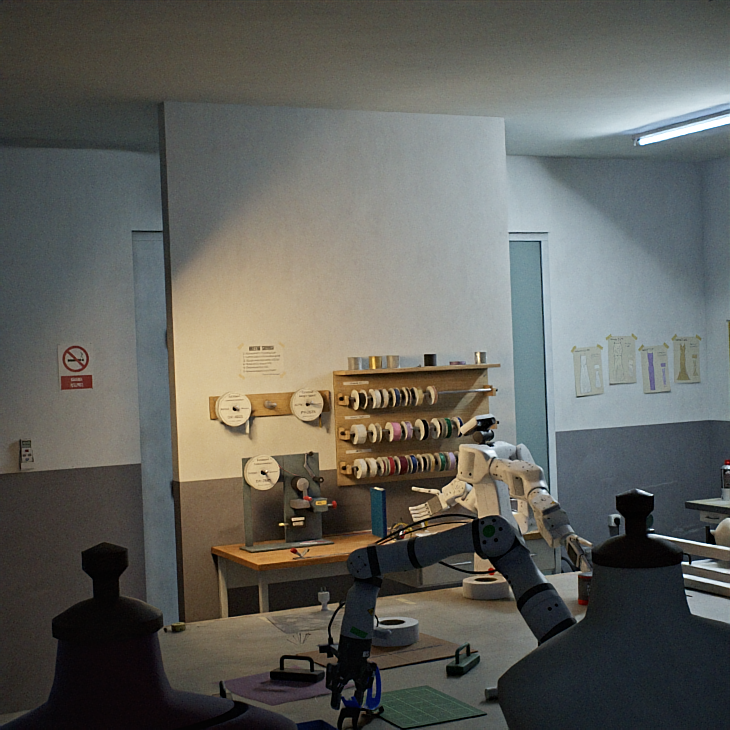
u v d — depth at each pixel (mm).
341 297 6093
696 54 5197
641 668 1358
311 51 4883
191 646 3843
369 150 6159
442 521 6322
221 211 5839
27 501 6566
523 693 1339
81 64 4950
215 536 5821
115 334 6764
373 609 2957
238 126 5875
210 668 3566
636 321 8243
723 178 8278
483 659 3548
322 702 3180
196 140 5790
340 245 6092
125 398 6786
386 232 6196
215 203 5827
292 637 3910
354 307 6122
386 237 6196
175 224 5746
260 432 5916
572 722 1325
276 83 5444
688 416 8419
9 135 6451
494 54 5055
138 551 6813
